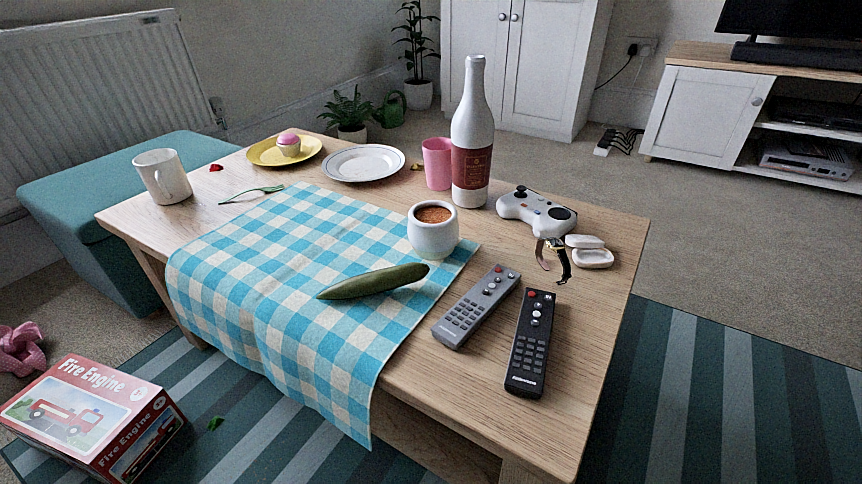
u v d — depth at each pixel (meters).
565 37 1.809
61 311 1.195
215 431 0.884
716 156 1.692
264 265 0.663
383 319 0.570
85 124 1.285
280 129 2.025
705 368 0.988
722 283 1.235
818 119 1.503
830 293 1.192
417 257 0.681
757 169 1.662
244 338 0.624
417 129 2.292
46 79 1.174
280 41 1.893
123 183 1.042
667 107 1.693
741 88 1.530
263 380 0.985
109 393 0.816
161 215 0.810
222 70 1.699
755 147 1.833
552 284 0.626
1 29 1.099
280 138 0.987
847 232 1.431
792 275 1.257
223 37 1.660
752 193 1.658
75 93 1.245
